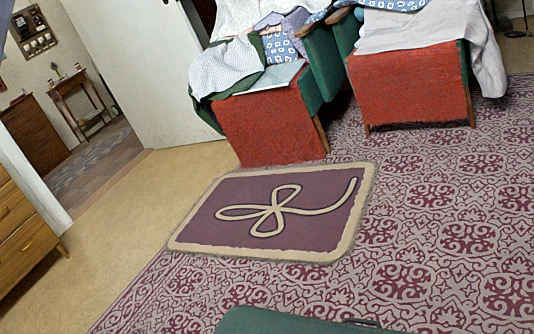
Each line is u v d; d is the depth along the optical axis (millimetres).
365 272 1077
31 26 3890
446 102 1385
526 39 1928
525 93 1473
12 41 3738
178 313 1241
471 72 1859
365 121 1641
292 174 1710
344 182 1495
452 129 1492
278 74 1642
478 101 1584
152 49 2216
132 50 2295
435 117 1442
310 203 1471
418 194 1260
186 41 2066
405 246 1093
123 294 1454
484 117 1463
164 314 1262
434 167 1342
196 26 3202
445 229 1076
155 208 2015
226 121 1824
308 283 1134
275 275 1222
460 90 1328
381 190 1365
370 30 1603
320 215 1383
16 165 2032
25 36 3808
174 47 2132
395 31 1467
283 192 1615
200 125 2456
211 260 1425
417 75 1376
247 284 1237
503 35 2104
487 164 1224
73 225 2309
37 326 1492
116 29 2239
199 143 2583
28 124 3700
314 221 1368
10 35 3711
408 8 1437
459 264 950
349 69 1506
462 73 1303
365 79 1496
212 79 1775
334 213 1359
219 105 1794
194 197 1937
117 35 2268
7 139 1984
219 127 2001
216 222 1629
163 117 2573
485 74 1346
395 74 1423
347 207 1357
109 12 2171
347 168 1569
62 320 1463
